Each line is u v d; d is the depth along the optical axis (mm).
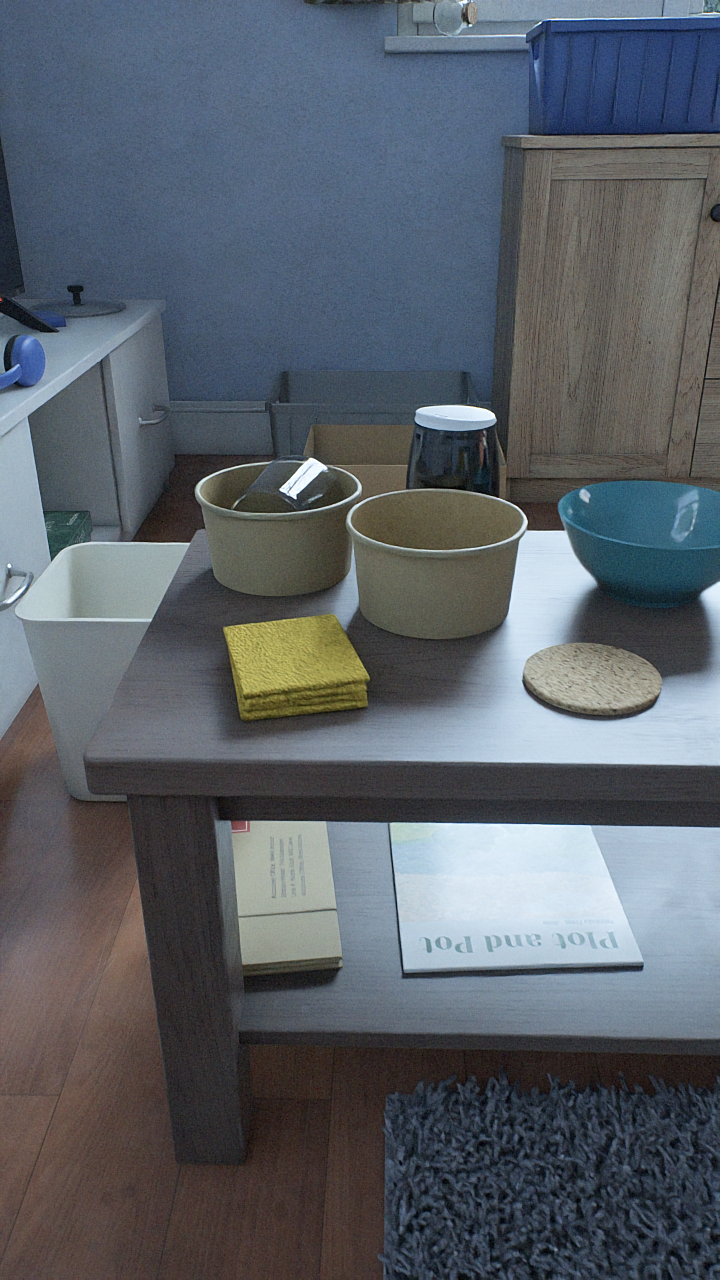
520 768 636
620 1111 886
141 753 648
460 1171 836
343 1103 905
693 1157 844
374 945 889
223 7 2275
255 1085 923
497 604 798
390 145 2390
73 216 2483
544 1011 822
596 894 940
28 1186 838
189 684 729
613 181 2027
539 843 1007
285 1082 926
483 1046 807
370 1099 909
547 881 956
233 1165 853
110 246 2512
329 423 2280
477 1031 804
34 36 2312
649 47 1954
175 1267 778
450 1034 803
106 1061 948
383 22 2279
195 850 699
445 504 879
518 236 2090
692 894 947
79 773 1287
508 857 988
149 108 2371
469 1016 818
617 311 2140
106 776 648
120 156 2419
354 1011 823
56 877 1181
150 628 811
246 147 2402
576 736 664
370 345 2603
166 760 642
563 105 2007
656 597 824
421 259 2504
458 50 2271
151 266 2530
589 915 915
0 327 1952
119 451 1957
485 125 2366
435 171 2413
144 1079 930
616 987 845
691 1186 810
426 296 2543
